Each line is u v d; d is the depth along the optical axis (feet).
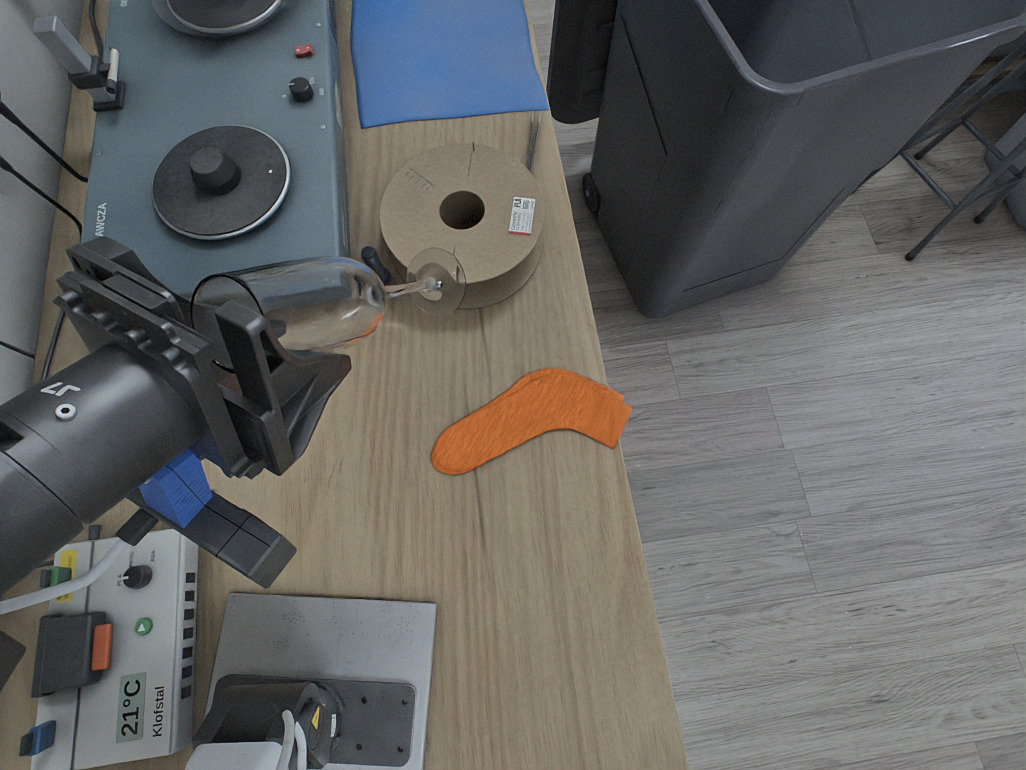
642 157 4.247
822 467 4.982
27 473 0.636
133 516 0.993
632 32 3.715
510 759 1.737
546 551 1.935
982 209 5.836
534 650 1.835
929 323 5.424
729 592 4.653
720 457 5.016
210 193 2.093
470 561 1.925
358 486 2.009
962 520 4.830
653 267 4.766
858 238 5.732
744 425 5.109
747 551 4.757
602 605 1.878
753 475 4.963
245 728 1.326
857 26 3.890
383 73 2.618
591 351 2.172
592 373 2.143
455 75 2.612
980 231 5.751
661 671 1.814
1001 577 4.680
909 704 4.384
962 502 4.879
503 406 2.083
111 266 0.757
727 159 3.246
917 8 3.478
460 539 1.949
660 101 3.661
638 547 1.937
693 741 4.311
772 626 4.569
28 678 1.816
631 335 5.399
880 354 5.324
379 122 2.526
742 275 5.142
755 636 4.545
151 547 1.813
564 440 2.060
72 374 0.715
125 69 2.375
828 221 5.798
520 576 1.909
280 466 0.918
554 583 1.901
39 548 0.657
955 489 4.915
